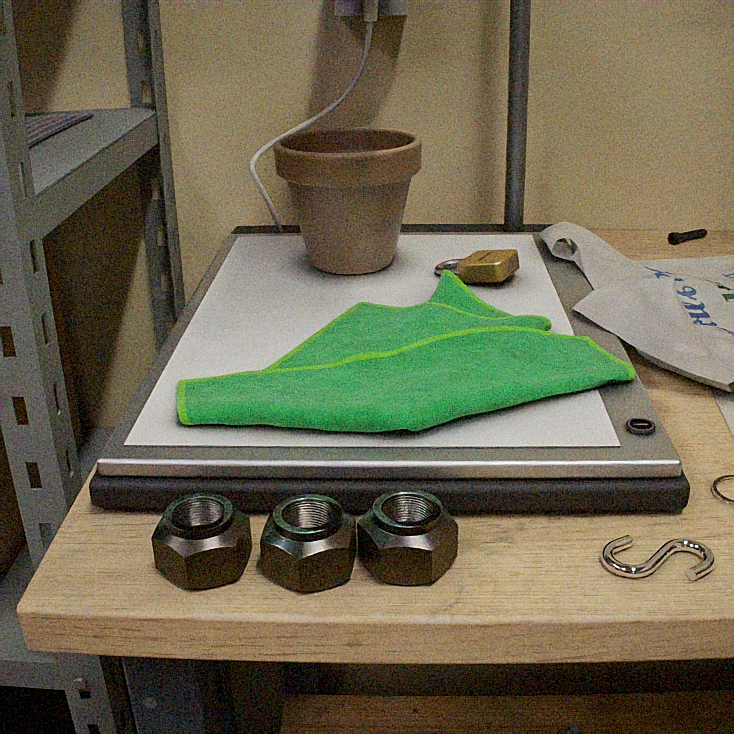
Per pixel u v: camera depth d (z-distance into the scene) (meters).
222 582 0.421
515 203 0.835
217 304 0.663
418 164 0.687
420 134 0.902
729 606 0.399
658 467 0.457
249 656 0.413
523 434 0.482
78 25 0.866
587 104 0.882
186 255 0.966
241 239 0.807
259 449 0.476
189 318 0.643
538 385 0.511
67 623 0.410
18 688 1.170
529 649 0.405
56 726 1.111
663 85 0.870
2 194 0.534
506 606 0.406
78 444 0.996
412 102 0.889
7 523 0.805
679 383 0.605
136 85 0.886
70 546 0.452
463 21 0.854
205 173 0.927
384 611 0.405
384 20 0.856
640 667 1.186
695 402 0.580
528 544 0.448
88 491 0.499
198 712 0.485
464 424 0.494
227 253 0.775
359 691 1.219
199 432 0.491
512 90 0.794
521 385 0.507
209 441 0.482
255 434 0.488
